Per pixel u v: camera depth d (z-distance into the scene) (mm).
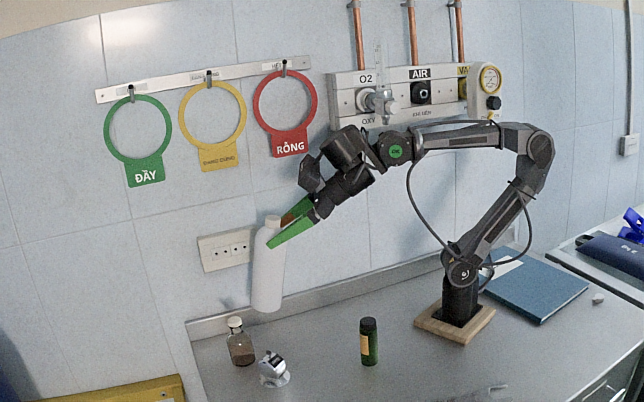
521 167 830
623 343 755
